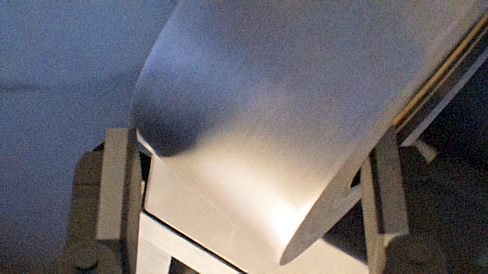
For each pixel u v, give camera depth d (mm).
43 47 495
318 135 264
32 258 563
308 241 327
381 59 255
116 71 478
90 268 265
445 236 374
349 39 256
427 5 253
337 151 263
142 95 289
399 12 254
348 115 259
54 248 551
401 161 294
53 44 491
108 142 295
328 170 266
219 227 389
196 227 395
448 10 252
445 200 386
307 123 264
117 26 467
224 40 267
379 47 255
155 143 302
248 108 270
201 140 284
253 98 268
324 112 261
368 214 293
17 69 510
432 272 263
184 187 390
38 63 501
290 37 261
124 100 483
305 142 266
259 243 302
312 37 259
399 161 294
